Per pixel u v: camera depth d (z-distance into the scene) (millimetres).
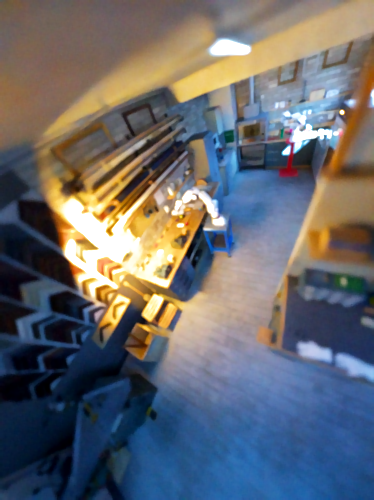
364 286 1000
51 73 363
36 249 1138
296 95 3150
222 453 1319
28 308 1122
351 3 1025
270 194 3644
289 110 3424
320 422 1245
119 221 1765
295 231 2744
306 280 1182
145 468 1397
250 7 511
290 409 1372
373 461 1012
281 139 3578
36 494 1022
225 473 1226
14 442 1090
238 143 4266
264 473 1158
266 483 1118
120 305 1862
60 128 1138
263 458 1218
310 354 1028
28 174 1043
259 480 1141
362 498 929
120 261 1997
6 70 268
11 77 294
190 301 2585
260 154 4598
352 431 1147
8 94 342
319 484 1030
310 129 3320
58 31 248
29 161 1033
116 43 384
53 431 1370
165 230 2658
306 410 1328
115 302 1942
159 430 1580
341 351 978
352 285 1023
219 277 2699
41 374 1233
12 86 323
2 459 1024
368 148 1894
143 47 489
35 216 1097
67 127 1188
